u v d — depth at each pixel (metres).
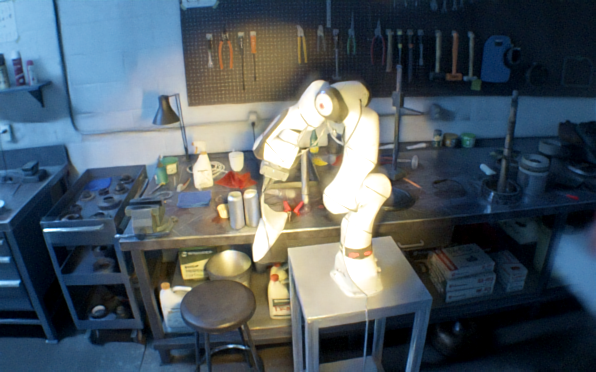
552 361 2.159
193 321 1.686
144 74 2.634
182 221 2.025
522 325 2.464
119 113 2.709
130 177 2.657
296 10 2.589
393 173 2.438
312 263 1.658
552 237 2.297
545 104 3.101
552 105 3.113
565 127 2.965
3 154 2.558
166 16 2.509
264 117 2.863
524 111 3.101
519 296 2.440
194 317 1.701
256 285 2.632
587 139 2.774
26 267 2.122
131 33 2.517
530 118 3.132
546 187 2.321
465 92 2.956
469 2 2.696
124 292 2.628
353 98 1.320
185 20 2.519
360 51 2.748
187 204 2.160
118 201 2.295
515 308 2.391
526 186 2.241
